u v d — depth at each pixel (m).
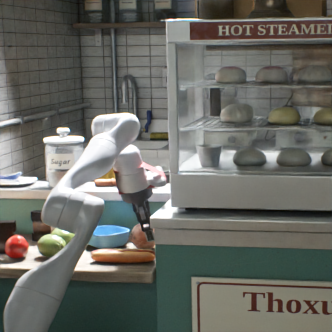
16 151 2.740
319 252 1.697
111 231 2.027
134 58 3.364
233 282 1.738
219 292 1.748
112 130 1.719
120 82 3.397
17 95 2.737
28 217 2.114
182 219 1.707
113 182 2.088
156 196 2.025
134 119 1.764
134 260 1.805
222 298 1.750
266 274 1.728
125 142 1.739
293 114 1.746
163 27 3.258
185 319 1.783
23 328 1.421
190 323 1.783
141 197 1.842
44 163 3.006
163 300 1.782
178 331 1.792
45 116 3.005
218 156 1.789
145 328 2.126
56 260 1.482
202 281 1.749
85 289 2.131
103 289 2.122
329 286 1.703
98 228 2.013
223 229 1.696
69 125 3.278
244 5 1.807
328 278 1.706
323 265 1.701
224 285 1.743
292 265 1.713
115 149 1.695
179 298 1.774
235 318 1.755
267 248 1.714
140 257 1.802
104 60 3.388
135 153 1.802
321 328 1.726
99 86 3.416
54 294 1.461
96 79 3.412
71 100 3.295
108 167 1.668
